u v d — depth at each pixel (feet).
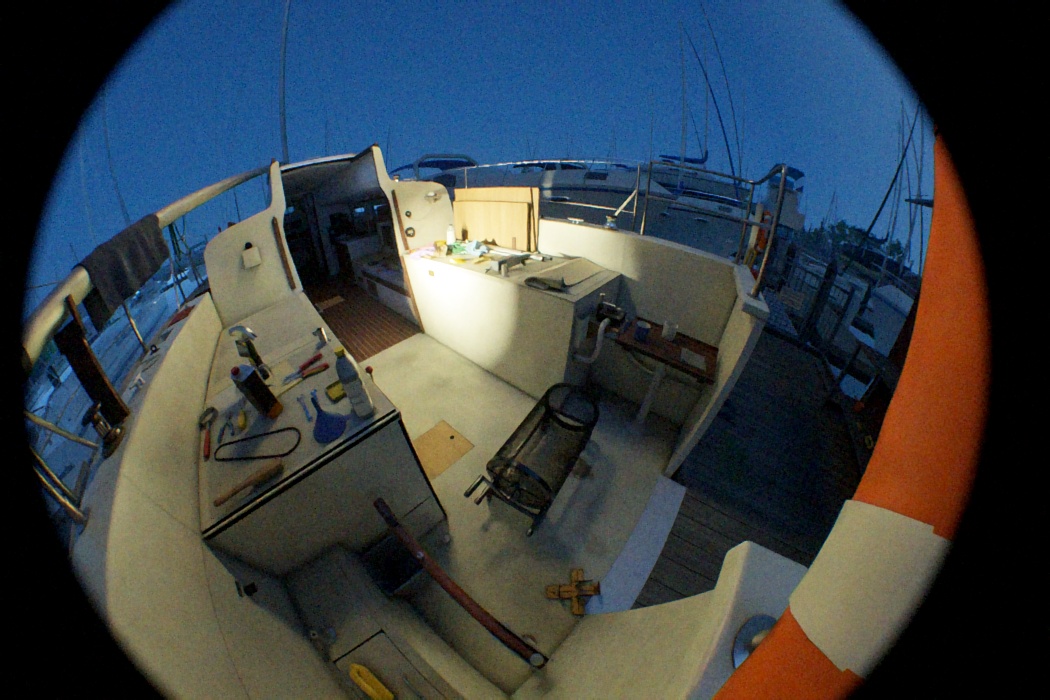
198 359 2.550
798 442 4.420
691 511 3.793
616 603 2.711
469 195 7.962
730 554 0.617
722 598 0.469
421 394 6.684
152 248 1.278
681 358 3.983
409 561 3.344
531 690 1.438
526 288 5.178
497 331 6.398
